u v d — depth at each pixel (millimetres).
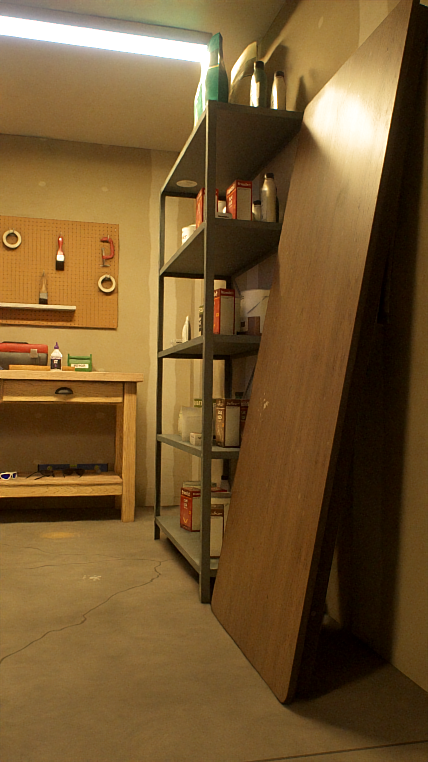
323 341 1809
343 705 1612
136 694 1655
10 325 4326
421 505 1736
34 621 2178
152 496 4532
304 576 1625
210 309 2419
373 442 1999
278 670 1662
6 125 4199
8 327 4323
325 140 2130
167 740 1435
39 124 4175
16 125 4196
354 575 2105
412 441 1785
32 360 4134
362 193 1754
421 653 1723
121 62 3386
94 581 2659
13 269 4312
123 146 4517
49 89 3696
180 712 1564
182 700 1626
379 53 1835
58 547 3246
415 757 1382
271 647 1733
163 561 3000
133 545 3314
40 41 3196
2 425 4306
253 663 1830
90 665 1829
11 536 3482
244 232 2639
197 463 4334
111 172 4495
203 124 2641
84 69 3464
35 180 4376
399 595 1836
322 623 2201
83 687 1690
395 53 1729
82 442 4425
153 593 2509
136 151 4537
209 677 1762
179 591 2540
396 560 1855
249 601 1957
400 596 1830
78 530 3664
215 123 2433
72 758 1358
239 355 3393
